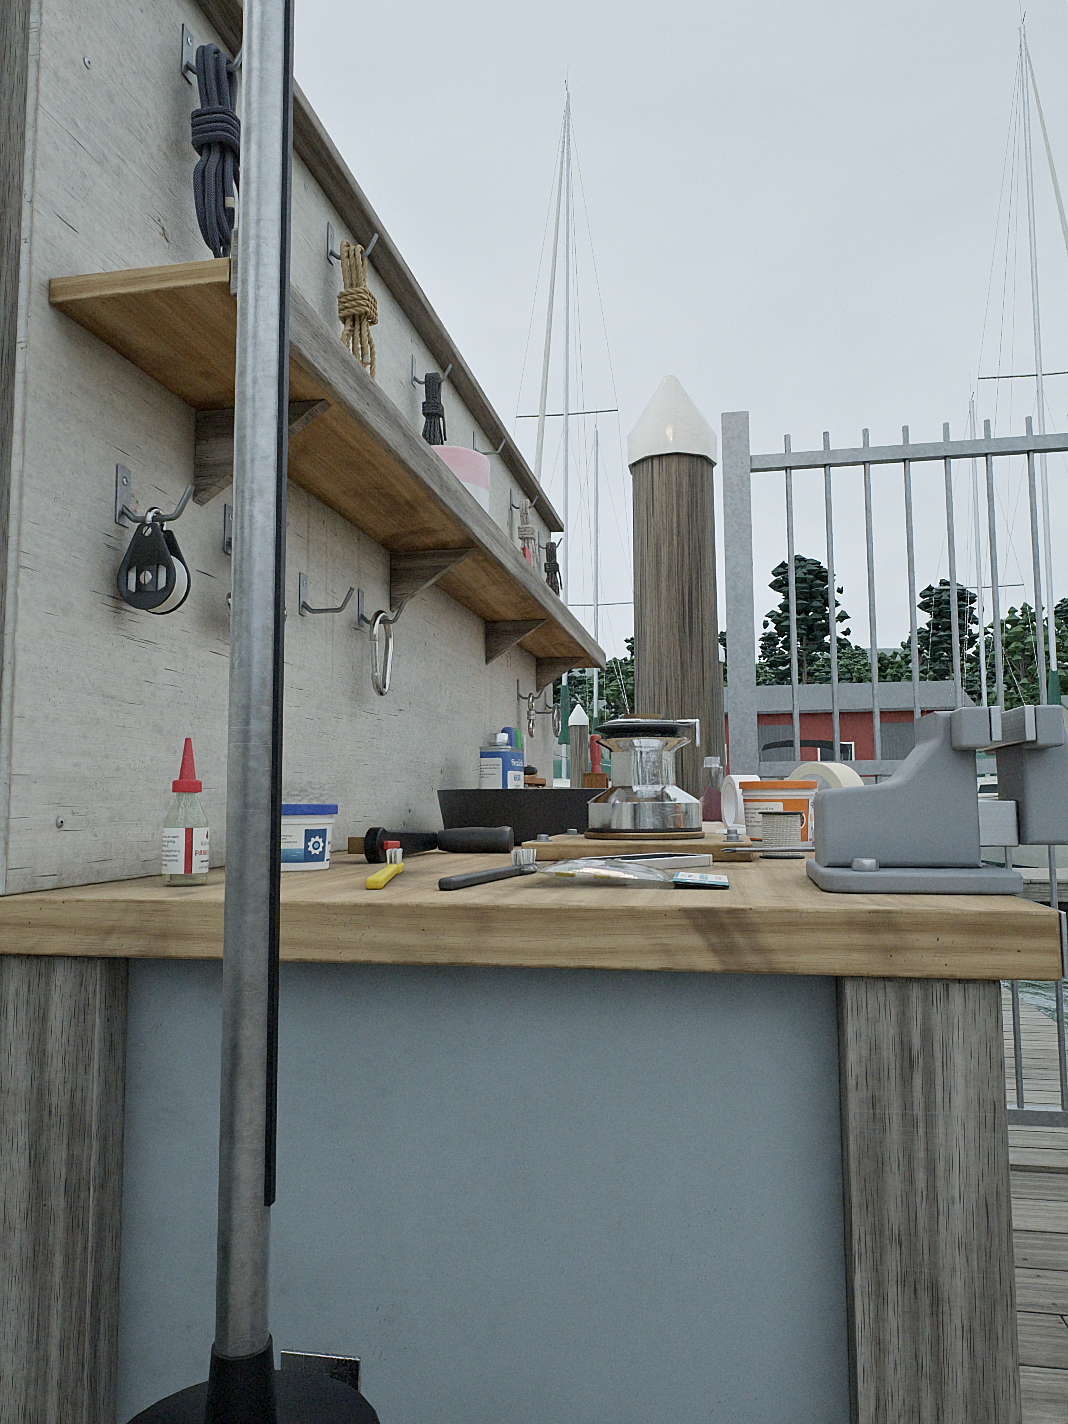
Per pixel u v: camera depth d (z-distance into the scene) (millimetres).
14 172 752
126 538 840
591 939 609
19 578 711
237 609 460
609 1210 637
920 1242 569
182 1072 700
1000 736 667
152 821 867
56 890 733
